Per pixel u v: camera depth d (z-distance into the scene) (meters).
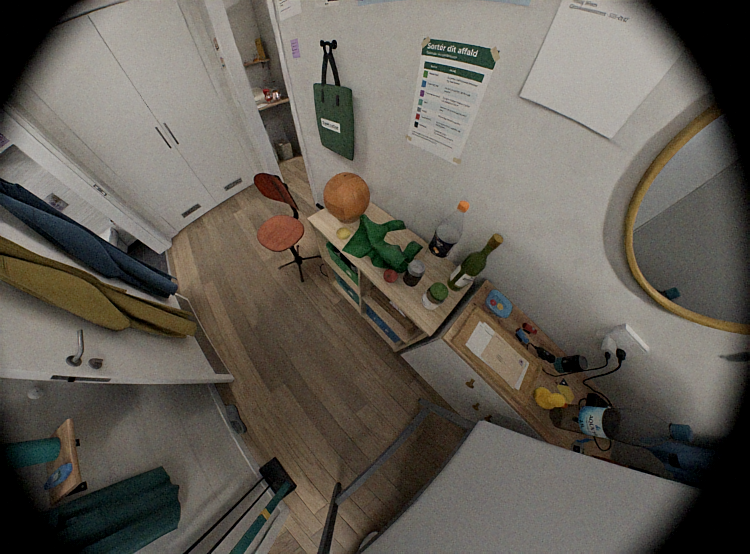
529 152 0.322
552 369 0.486
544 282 0.476
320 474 0.941
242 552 0.391
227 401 1.135
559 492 0.174
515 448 0.320
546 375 0.479
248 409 1.120
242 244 1.836
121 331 0.597
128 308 0.620
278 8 0.436
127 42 0.593
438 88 0.371
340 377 1.253
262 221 1.994
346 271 1.087
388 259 0.694
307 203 2.118
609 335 0.343
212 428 0.884
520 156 0.343
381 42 0.365
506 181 0.409
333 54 0.484
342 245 0.805
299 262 1.645
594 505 0.122
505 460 0.315
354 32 0.382
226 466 0.757
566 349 0.511
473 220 0.571
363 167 0.826
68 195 0.989
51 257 0.408
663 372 0.245
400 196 0.775
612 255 0.283
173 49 0.830
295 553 0.674
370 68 0.448
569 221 0.334
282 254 1.762
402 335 0.971
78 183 0.828
